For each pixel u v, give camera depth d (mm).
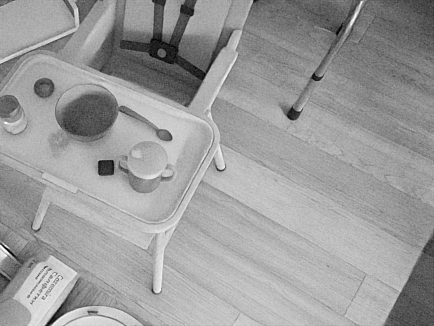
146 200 818
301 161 1644
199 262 1542
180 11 950
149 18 1009
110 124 850
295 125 1695
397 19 1827
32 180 1688
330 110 1707
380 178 1602
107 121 861
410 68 1746
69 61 919
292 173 1630
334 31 1827
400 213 1555
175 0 941
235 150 1676
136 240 1221
